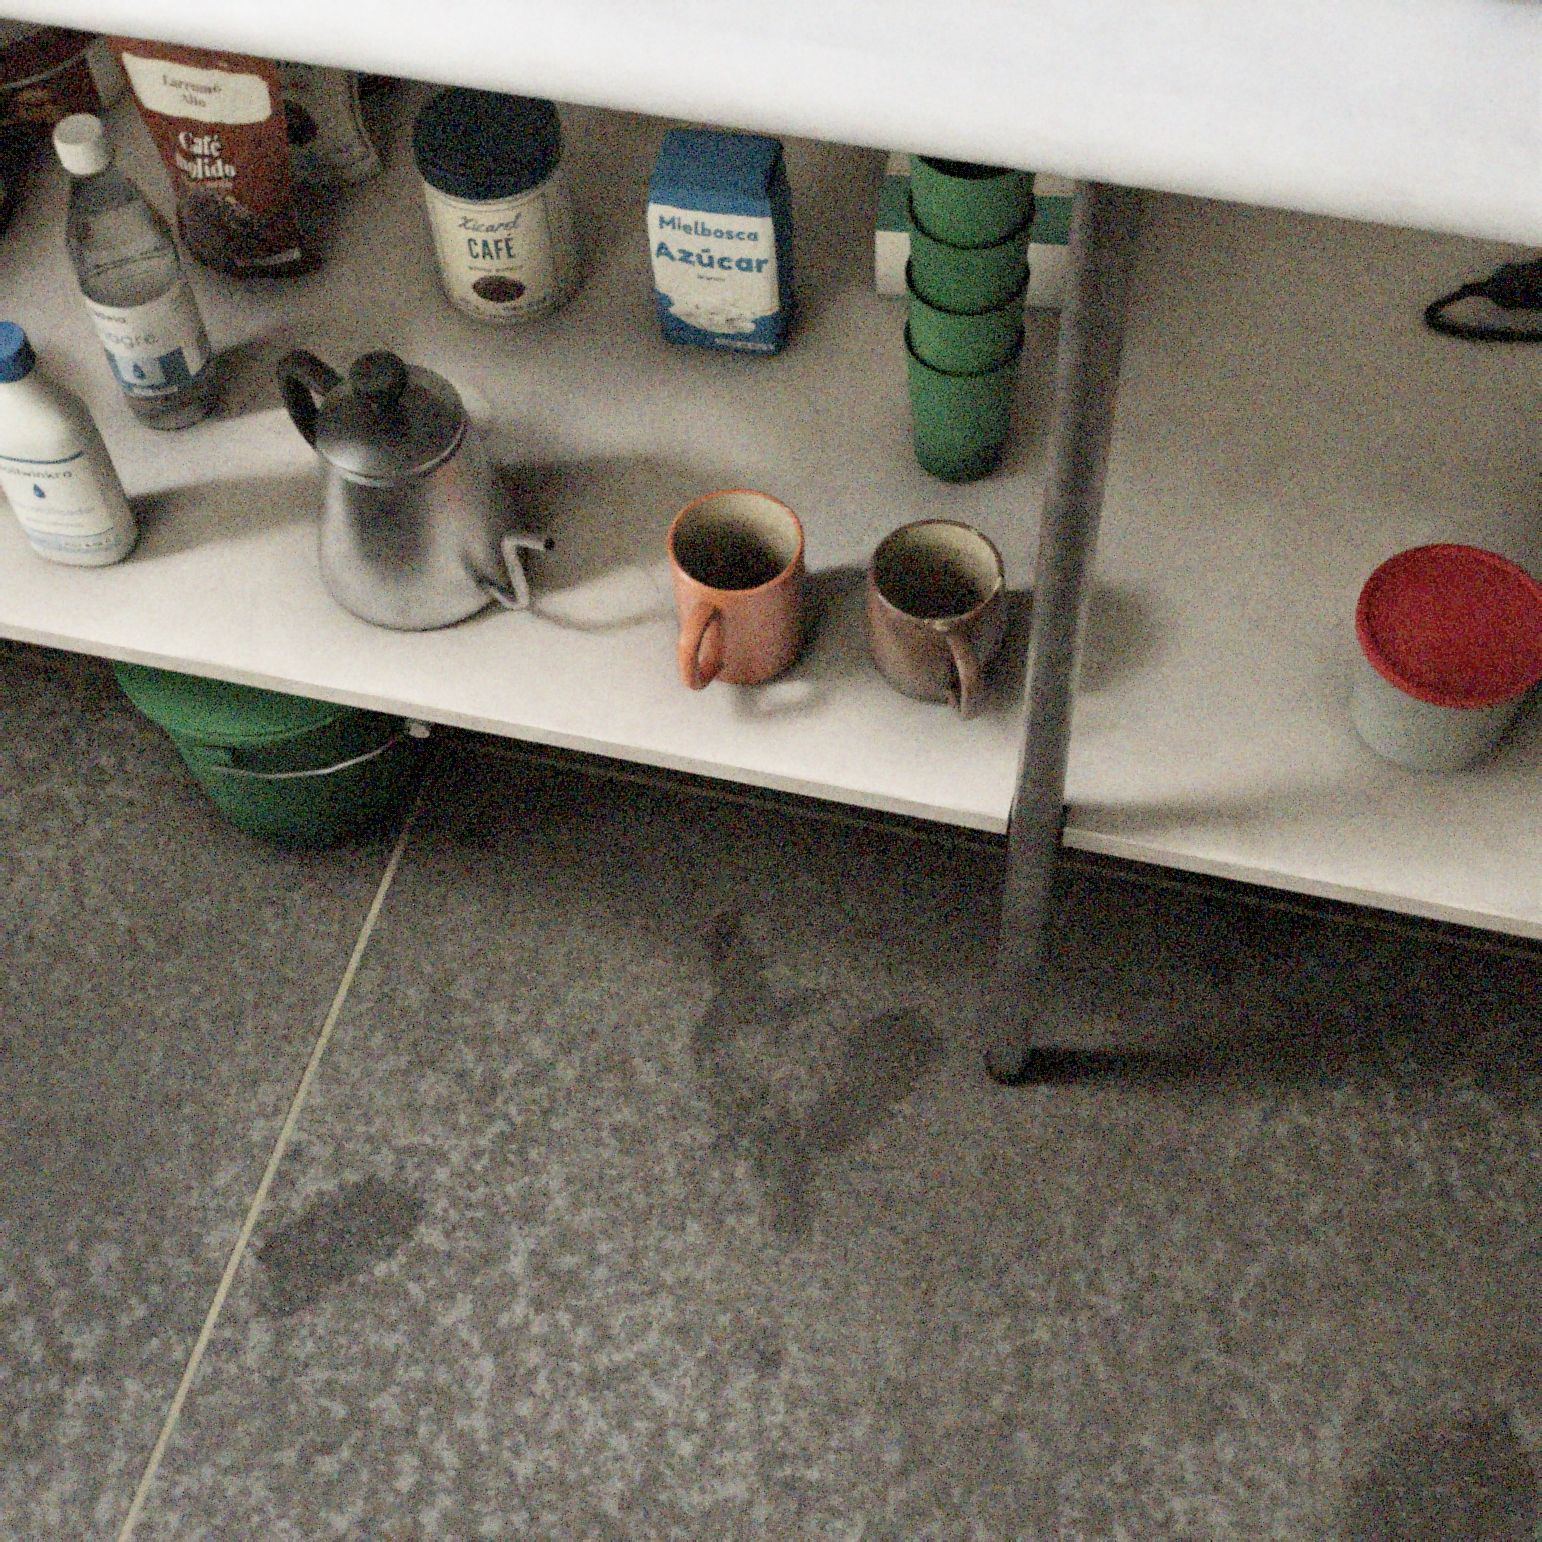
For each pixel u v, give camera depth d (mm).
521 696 1451
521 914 1742
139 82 1540
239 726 1607
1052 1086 1651
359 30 936
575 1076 1669
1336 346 1583
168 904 1758
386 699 1457
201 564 1516
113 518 1488
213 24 950
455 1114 1656
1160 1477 1500
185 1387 1556
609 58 918
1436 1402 1520
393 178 1705
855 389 1578
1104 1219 1596
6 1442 1540
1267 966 1696
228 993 1715
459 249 1569
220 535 1529
